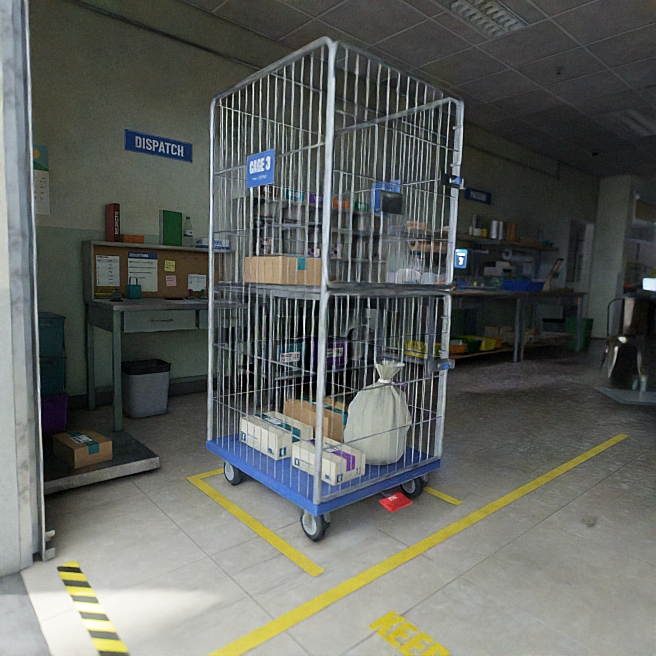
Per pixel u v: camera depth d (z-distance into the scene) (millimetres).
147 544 1704
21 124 1472
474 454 2699
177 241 3485
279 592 1472
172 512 1935
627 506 2129
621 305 8612
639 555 1745
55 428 2792
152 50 3348
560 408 3759
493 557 1700
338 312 4781
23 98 1469
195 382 3838
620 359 6366
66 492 2074
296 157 4244
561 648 1287
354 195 4749
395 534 1829
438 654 1251
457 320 6160
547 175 7311
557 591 1525
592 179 8403
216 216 3803
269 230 3917
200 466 2400
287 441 2042
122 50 3222
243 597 1444
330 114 1471
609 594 1519
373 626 1341
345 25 3704
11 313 1444
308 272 1974
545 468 2532
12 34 1371
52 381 2745
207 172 3713
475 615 1402
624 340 5064
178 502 2020
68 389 3234
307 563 1622
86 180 3166
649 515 2053
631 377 5139
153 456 2299
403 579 1558
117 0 3169
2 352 1436
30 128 1424
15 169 1411
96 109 3158
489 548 1756
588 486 2326
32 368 1564
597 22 3534
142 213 3426
